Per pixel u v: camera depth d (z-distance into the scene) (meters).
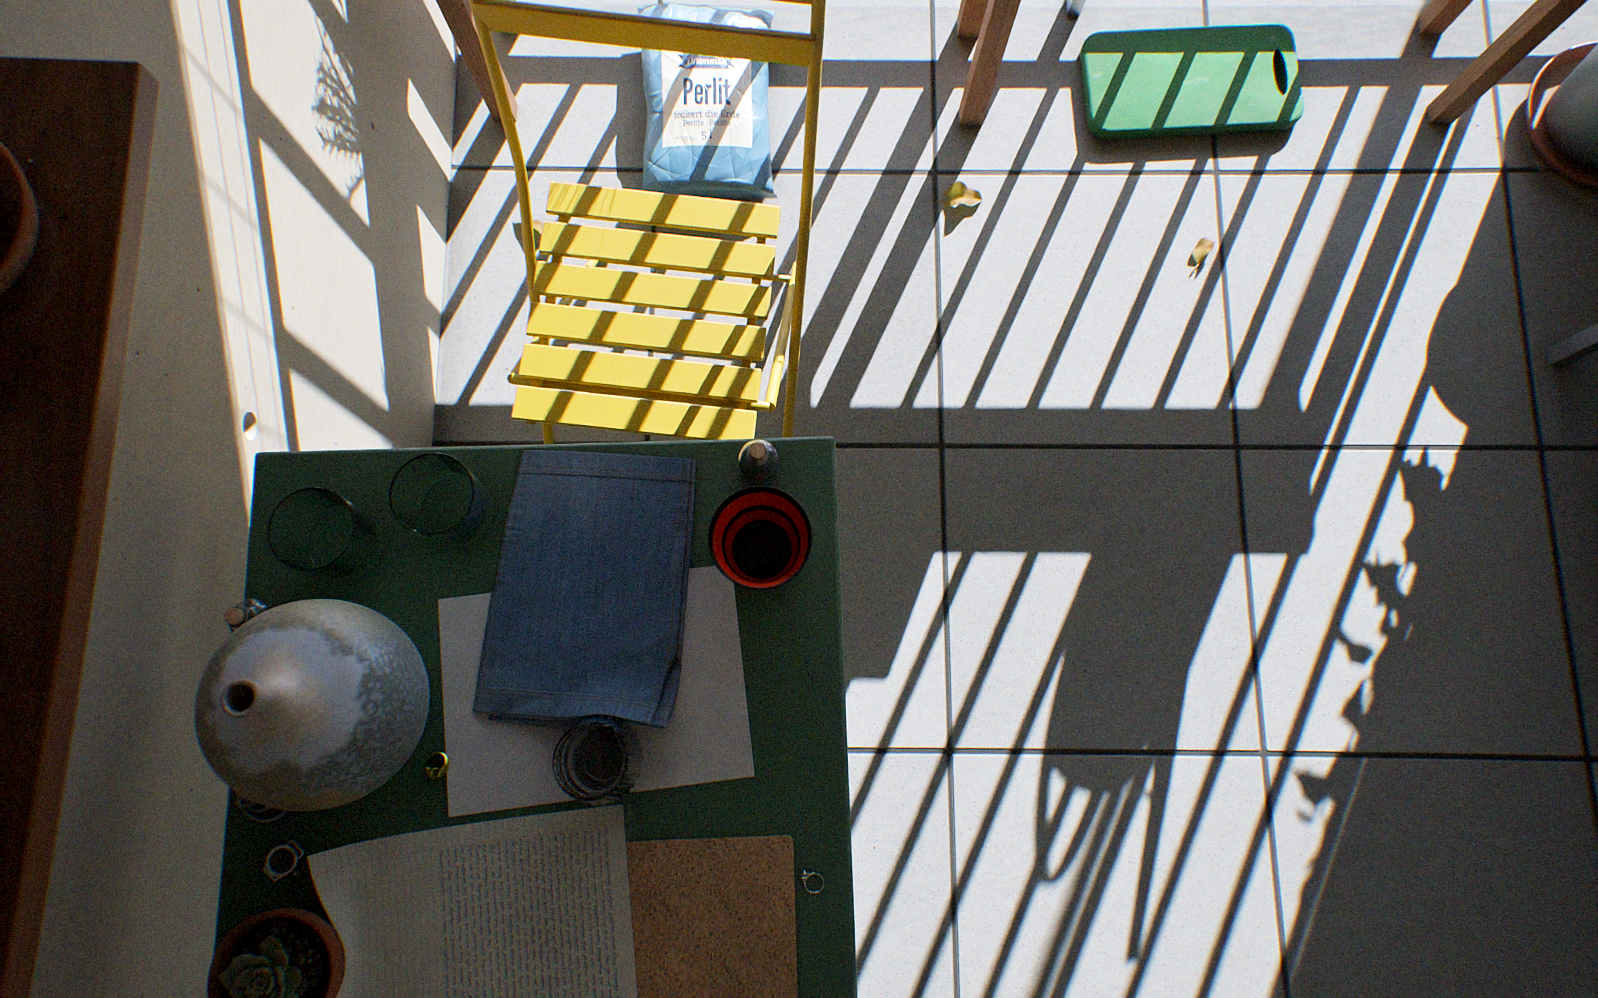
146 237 1.072
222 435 1.210
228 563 1.223
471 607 1.138
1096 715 1.821
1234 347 1.956
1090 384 1.939
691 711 1.118
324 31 1.476
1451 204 2.015
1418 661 1.845
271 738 0.933
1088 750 1.809
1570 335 1.965
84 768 0.985
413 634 1.133
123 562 1.036
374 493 1.163
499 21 1.276
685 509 1.152
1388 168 2.029
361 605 1.040
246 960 0.991
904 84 2.057
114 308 0.648
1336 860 1.778
